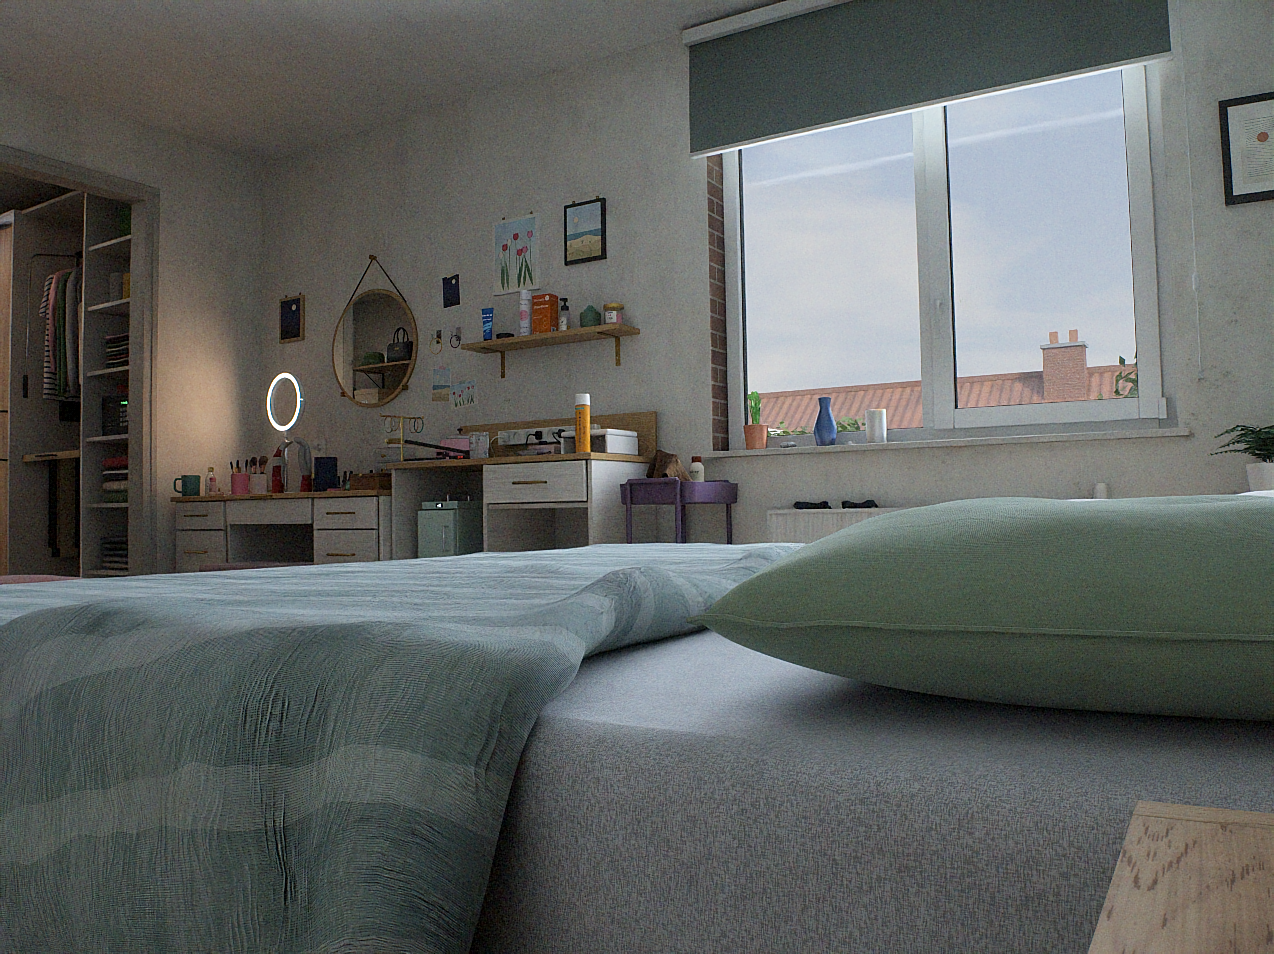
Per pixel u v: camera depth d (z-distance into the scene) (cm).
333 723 60.2
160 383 443.0
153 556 436.0
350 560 380.0
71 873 70.7
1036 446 300.0
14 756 77.9
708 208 361.6
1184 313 279.2
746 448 353.9
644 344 373.8
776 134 340.2
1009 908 44.2
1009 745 52.4
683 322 365.3
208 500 425.4
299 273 476.7
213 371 467.0
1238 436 271.4
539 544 378.6
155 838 65.7
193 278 458.8
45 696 76.8
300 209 477.7
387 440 421.9
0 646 85.1
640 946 54.2
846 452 331.7
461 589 111.7
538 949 57.9
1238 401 271.6
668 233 369.4
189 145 458.1
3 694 81.1
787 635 60.1
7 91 386.0
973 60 306.3
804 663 61.8
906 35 318.0
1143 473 284.1
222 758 63.8
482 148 417.8
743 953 51.0
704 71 357.2
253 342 487.0
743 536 350.8
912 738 54.7
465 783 55.8
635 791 54.9
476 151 419.5
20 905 74.1
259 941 59.8
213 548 424.7
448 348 425.1
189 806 63.9
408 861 52.9
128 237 458.2
